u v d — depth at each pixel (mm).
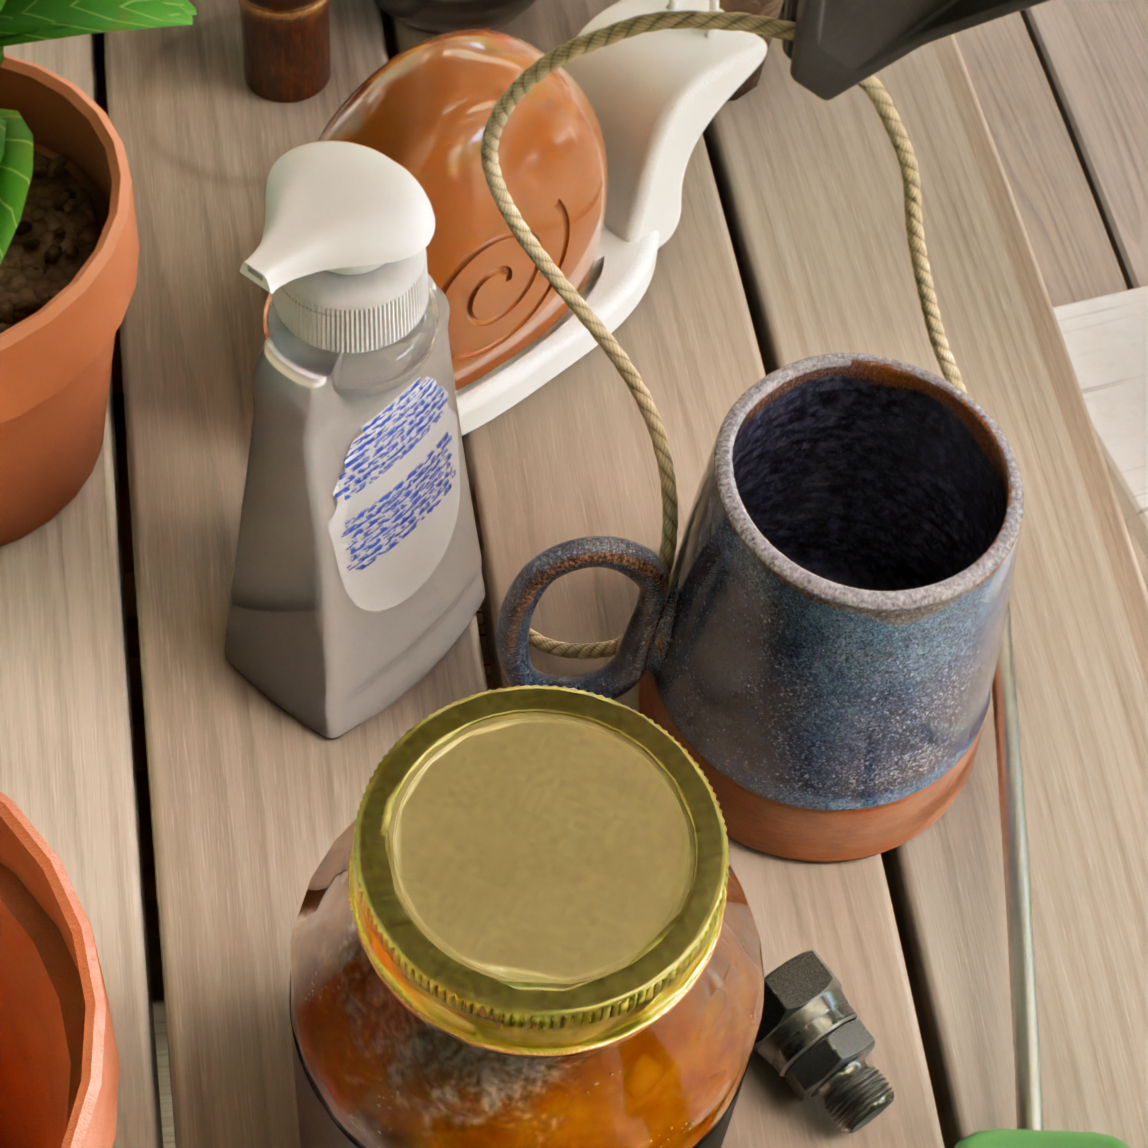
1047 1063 614
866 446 621
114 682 670
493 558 690
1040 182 1927
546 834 460
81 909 484
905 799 623
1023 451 710
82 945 480
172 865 643
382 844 458
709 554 583
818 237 751
